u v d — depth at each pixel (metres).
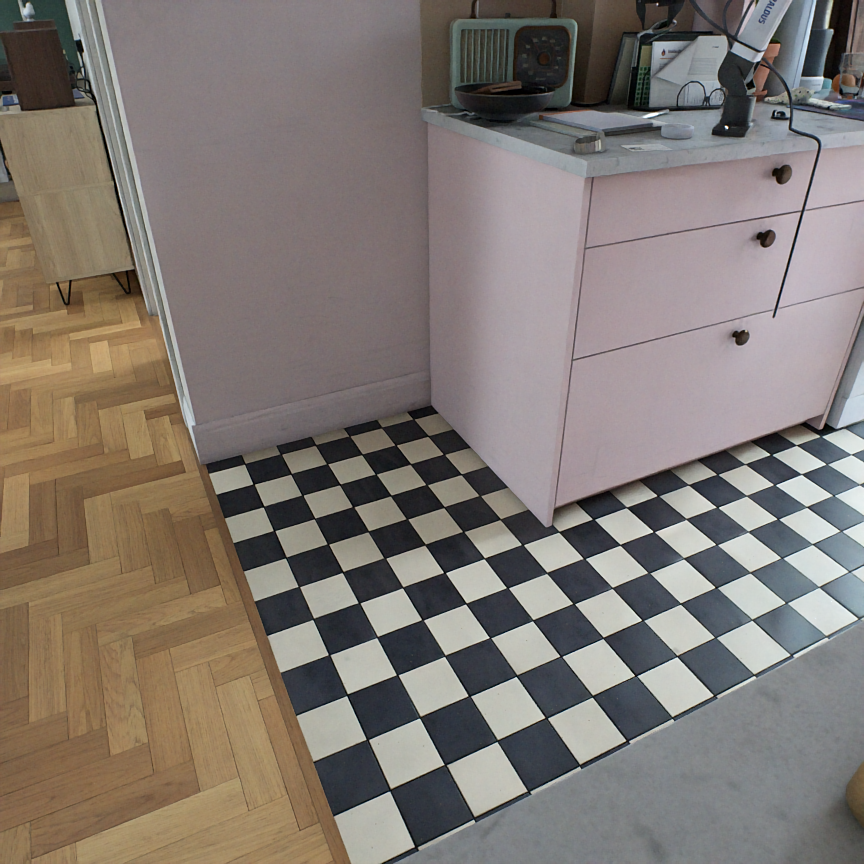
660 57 1.668
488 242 1.660
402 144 1.794
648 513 1.803
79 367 2.522
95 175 2.756
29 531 1.767
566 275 1.407
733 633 1.469
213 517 1.808
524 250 1.525
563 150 1.314
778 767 0.286
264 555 1.688
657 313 1.543
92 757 1.245
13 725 1.298
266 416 2.020
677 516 1.791
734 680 1.370
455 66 1.636
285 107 1.624
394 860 1.095
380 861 1.094
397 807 1.169
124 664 1.419
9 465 2.011
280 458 2.028
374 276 1.953
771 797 0.276
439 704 1.336
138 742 1.270
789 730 0.300
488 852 0.260
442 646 1.453
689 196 1.410
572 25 1.600
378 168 1.799
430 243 1.958
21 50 2.463
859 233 1.718
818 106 1.762
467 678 1.386
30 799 1.177
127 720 1.309
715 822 0.268
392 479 1.937
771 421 1.975
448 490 1.894
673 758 0.291
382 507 1.836
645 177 1.336
